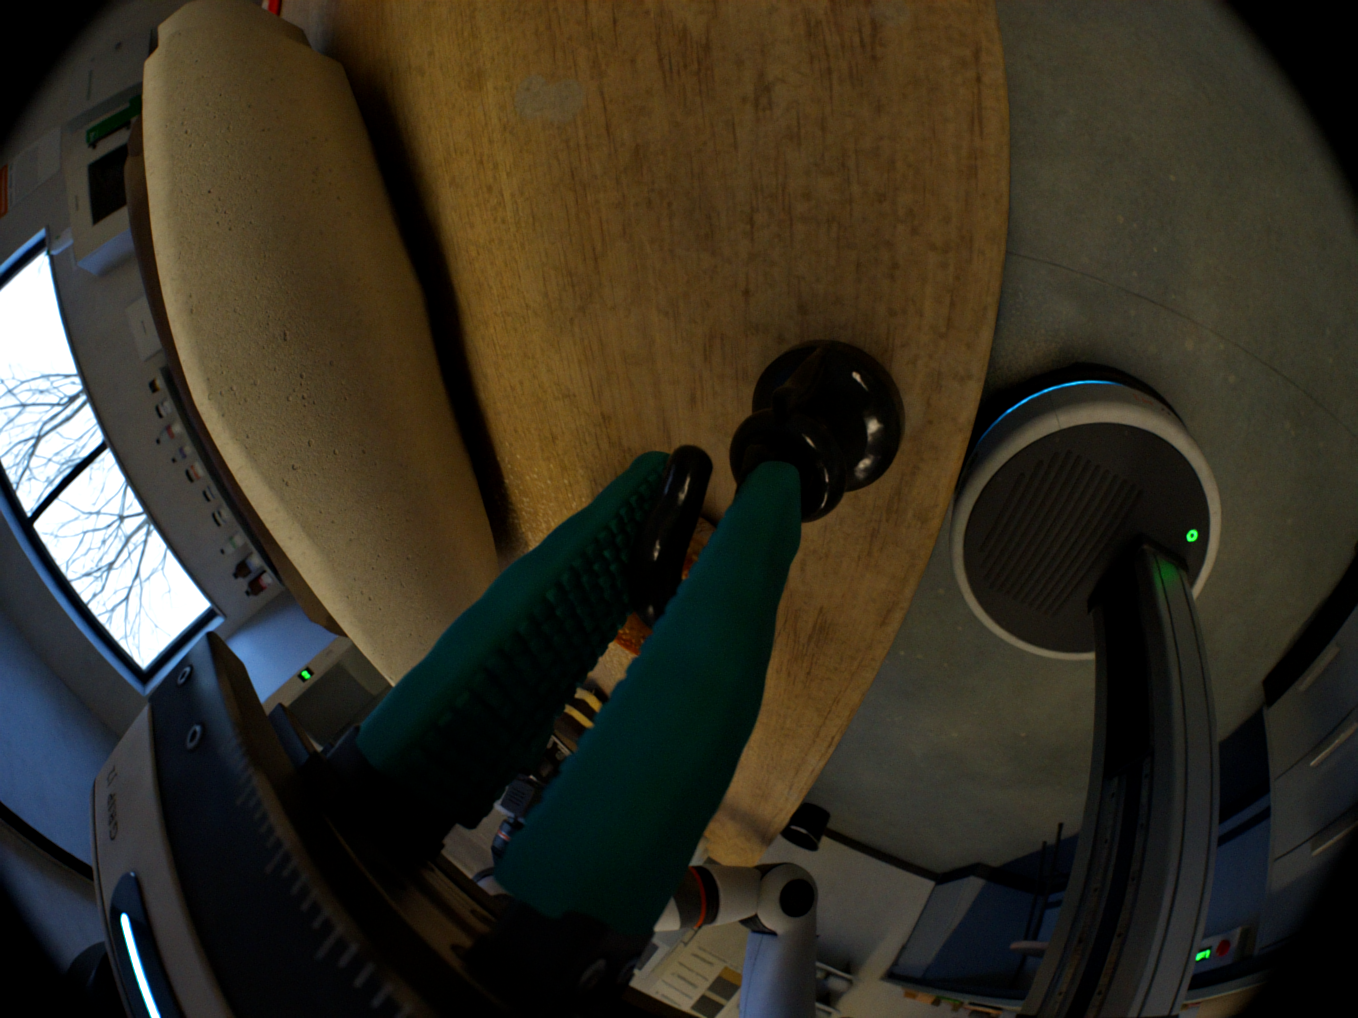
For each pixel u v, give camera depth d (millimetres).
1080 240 418
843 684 182
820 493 91
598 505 74
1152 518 383
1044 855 1114
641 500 78
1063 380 497
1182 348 362
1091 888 190
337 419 136
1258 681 338
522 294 165
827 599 159
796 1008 250
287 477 124
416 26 95
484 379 221
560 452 214
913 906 1819
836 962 1639
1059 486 482
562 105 101
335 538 152
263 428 109
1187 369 370
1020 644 649
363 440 153
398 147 152
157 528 1179
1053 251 465
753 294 111
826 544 145
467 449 264
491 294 177
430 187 158
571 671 66
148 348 895
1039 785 1069
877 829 2027
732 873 371
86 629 805
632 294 135
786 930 324
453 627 56
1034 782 1081
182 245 63
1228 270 214
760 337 118
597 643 71
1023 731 1023
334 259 118
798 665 194
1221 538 408
